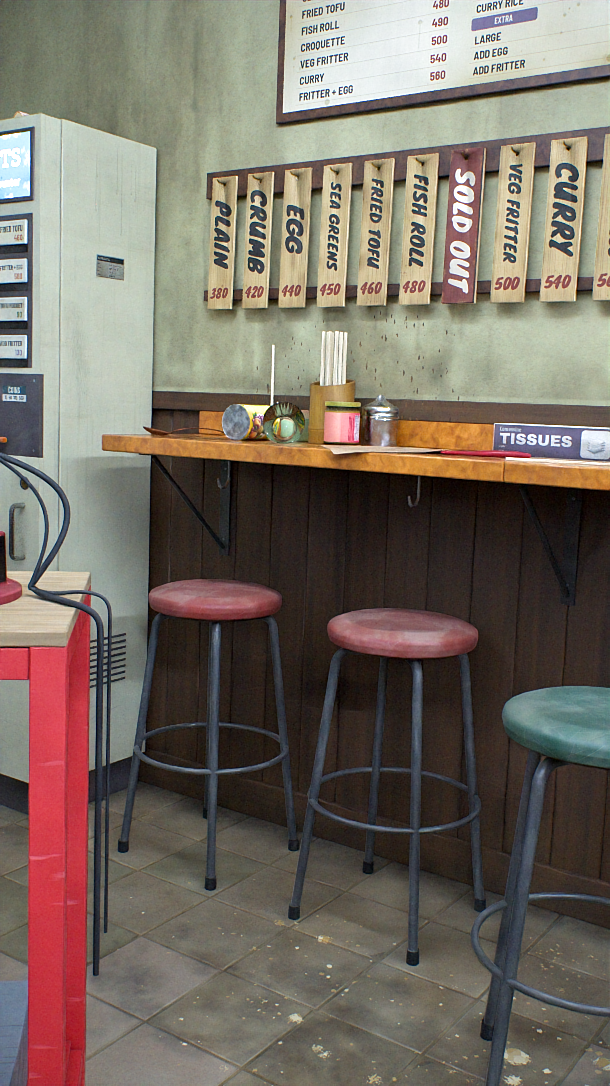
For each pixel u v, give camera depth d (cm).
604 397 202.9
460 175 212.2
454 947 201.0
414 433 225.0
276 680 235.8
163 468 237.3
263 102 241.7
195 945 198.0
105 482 255.7
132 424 261.1
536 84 203.8
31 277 234.5
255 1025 173.5
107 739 126.0
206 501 261.4
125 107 265.5
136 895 216.9
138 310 258.7
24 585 126.5
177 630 270.4
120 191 249.7
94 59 270.0
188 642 268.6
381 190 223.5
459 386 220.0
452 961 195.9
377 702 222.0
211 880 220.1
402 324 226.3
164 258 262.4
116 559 261.4
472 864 226.3
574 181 200.0
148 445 224.6
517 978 190.8
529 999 184.2
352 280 232.4
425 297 219.1
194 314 258.5
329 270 231.9
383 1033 172.6
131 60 263.0
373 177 224.4
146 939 199.6
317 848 243.3
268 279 241.8
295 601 248.6
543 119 205.1
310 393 226.7
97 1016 174.2
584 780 211.7
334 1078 160.6
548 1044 171.3
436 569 226.6
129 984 184.1
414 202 219.2
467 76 211.6
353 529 237.7
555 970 194.1
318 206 235.7
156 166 261.4
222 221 247.8
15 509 244.3
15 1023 128.7
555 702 150.7
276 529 249.9
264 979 187.4
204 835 248.1
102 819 255.3
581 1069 165.1
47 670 103.3
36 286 234.1
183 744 272.6
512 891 165.9
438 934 205.7
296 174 235.3
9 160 234.9
